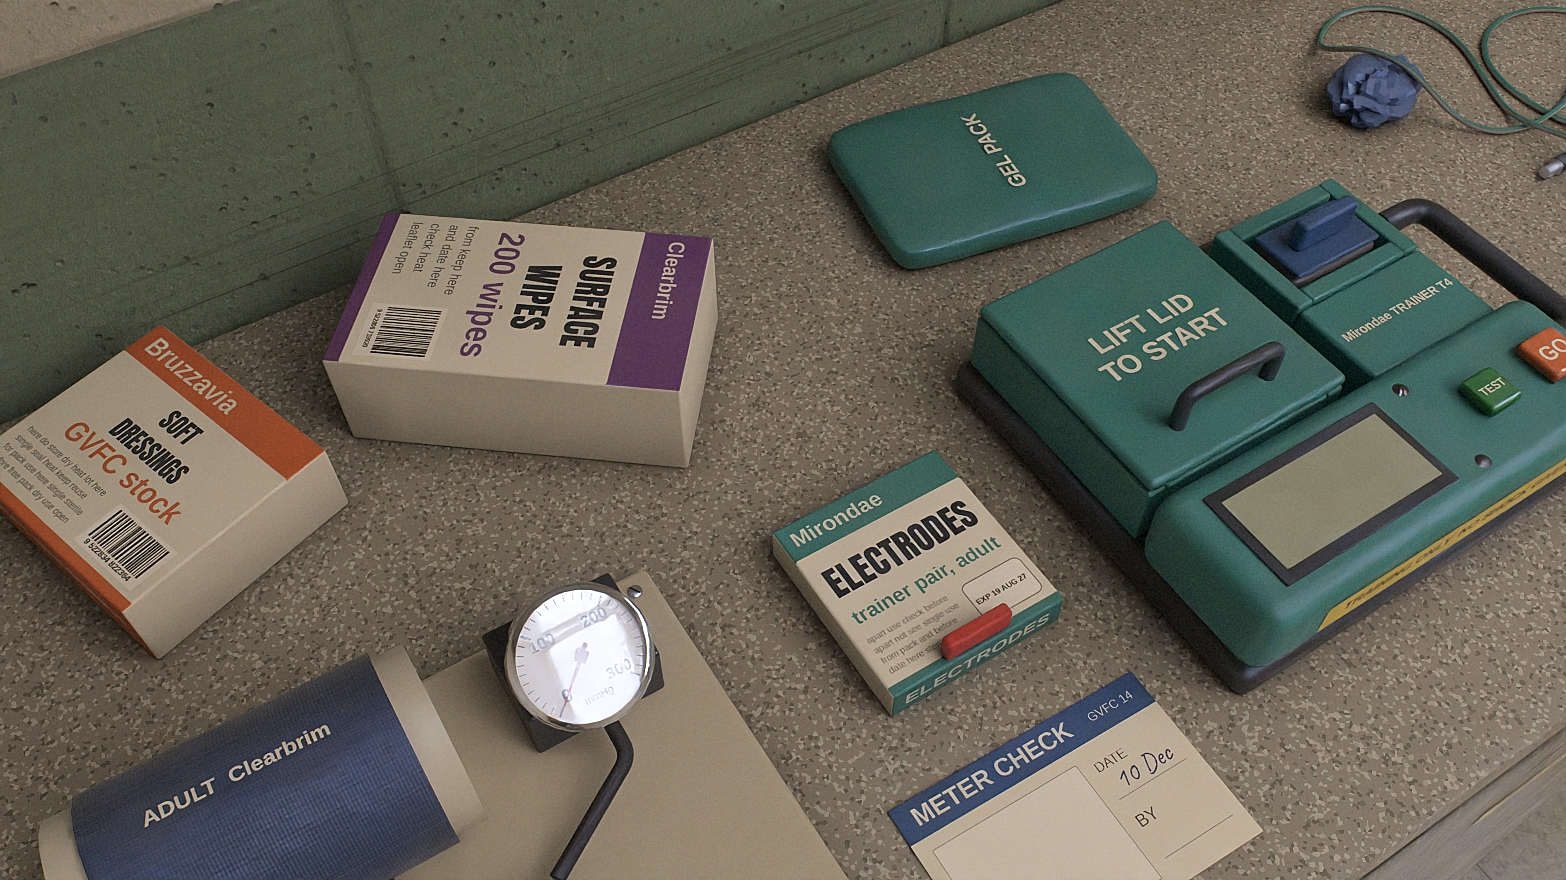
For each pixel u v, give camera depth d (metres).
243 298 0.850
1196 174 0.928
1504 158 0.937
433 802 0.561
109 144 0.731
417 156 0.847
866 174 0.894
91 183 0.741
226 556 0.699
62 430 0.729
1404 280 0.775
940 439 0.786
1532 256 0.877
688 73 0.921
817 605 0.704
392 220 0.800
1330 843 0.636
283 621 0.713
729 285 0.864
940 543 0.715
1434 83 0.989
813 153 0.942
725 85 0.947
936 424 0.793
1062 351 0.733
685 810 0.633
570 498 0.761
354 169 0.829
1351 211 0.781
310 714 0.561
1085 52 1.013
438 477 0.771
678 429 0.744
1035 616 0.689
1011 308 0.753
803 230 0.895
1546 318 0.742
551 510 0.756
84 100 0.707
